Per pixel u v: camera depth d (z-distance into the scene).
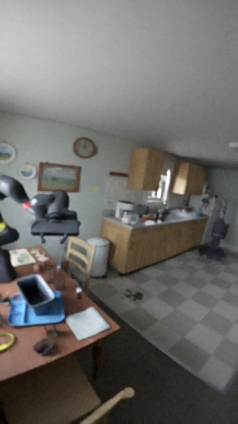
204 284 2.324
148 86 0.888
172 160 3.215
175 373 0.977
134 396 0.791
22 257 1.267
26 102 1.179
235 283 2.366
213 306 1.821
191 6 0.307
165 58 0.605
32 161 1.695
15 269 1.105
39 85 0.912
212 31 0.395
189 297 1.999
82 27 0.439
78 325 0.711
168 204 3.331
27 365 0.464
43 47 0.548
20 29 0.420
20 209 1.766
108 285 2.139
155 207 3.276
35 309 0.684
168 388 0.853
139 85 0.888
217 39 0.429
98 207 2.446
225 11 0.298
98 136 2.094
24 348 0.534
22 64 0.666
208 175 4.205
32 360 0.489
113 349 1.184
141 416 0.655
